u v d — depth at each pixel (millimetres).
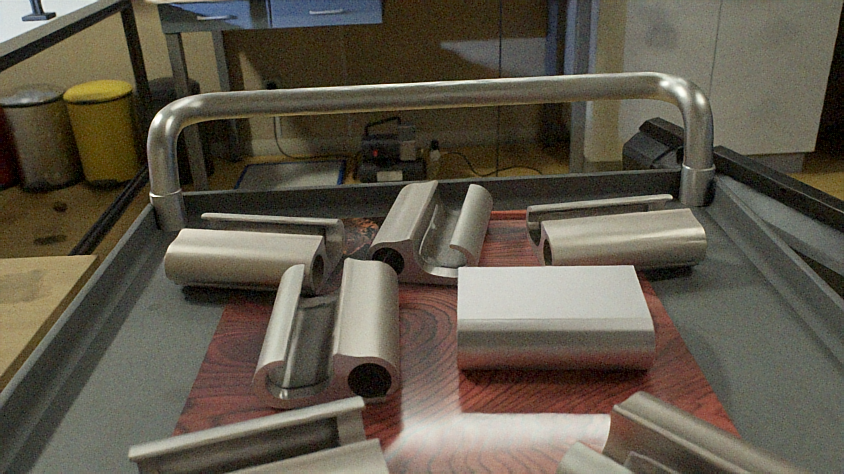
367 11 2313
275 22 2324
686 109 574
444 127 3130
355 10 2312
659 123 1066
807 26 2445
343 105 611
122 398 397
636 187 600
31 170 2861
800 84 2529
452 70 3025
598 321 384
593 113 2562
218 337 441
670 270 494
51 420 384
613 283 412
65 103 2872
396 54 2994
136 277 520
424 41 2973
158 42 2958
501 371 399
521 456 340
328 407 331
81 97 2746
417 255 487
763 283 474
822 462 333
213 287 493
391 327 398
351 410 330
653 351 377
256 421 325
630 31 2443
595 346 379
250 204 601
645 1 2402
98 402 395
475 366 390
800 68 2505
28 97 2757
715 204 572
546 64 2951
